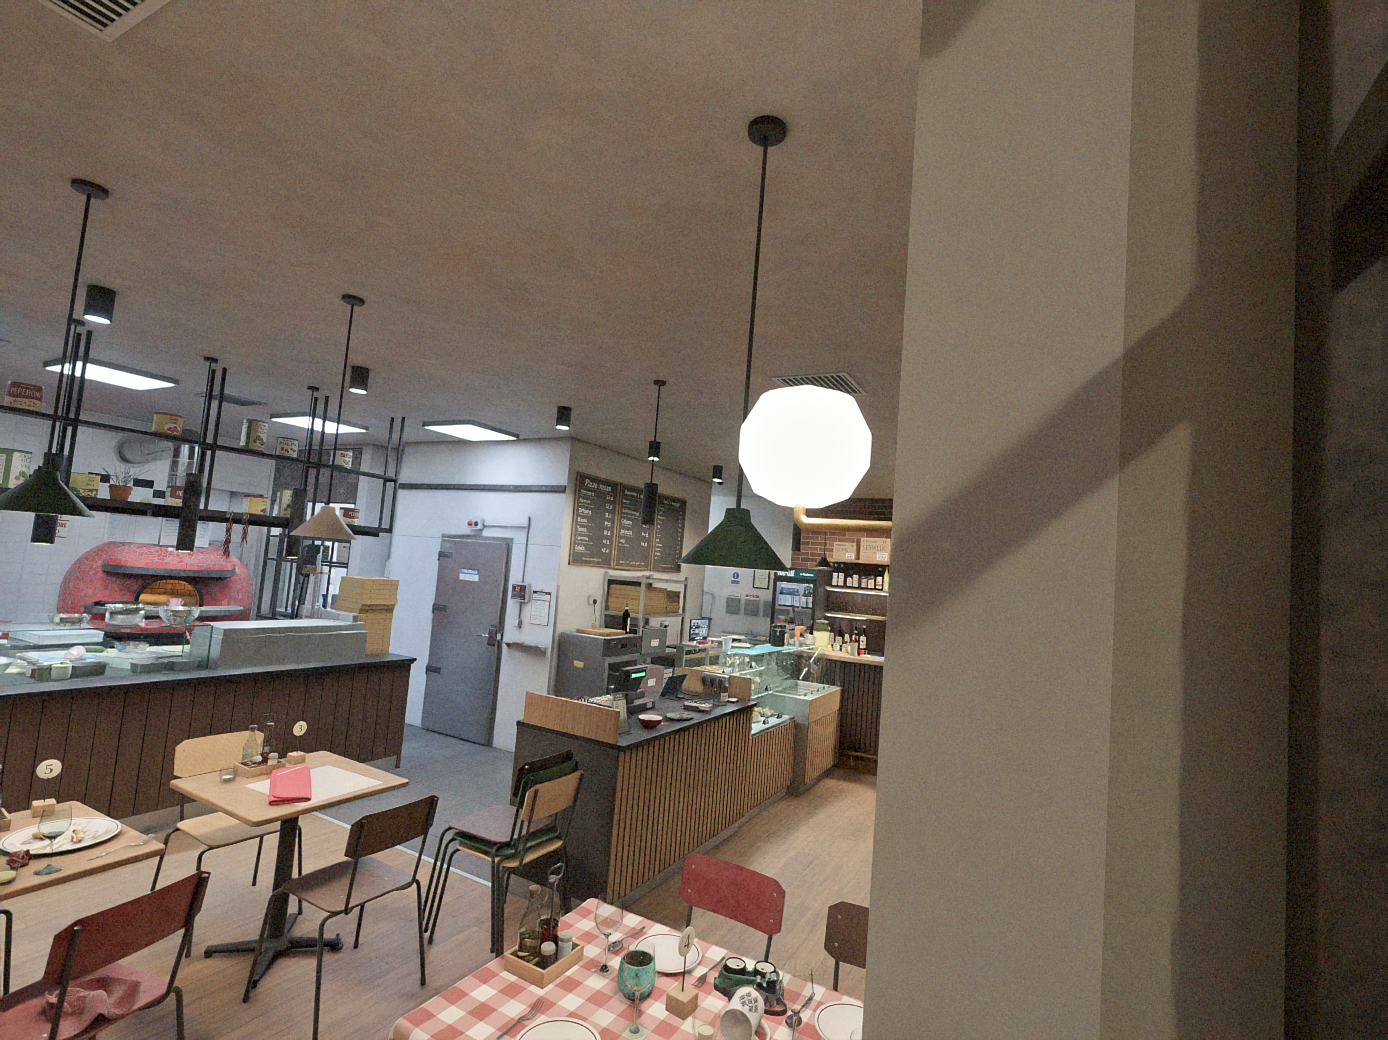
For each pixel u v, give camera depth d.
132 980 2.007
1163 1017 0.348
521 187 2.139
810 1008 1.731
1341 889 0.285
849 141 1.788
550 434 6.368
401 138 1.933
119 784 3.973
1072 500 0.392
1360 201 0.293
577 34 1.498
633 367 3.991
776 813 5.285
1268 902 0.333
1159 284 0.382
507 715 6.440
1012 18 0.437
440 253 2.664
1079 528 0.389
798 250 2.405
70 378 4.176
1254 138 0.368
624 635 6.445
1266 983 0.330
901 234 2.238
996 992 0.384
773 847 4.618
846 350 3.402
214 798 2.783
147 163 2.176
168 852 3.854
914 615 0.427
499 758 6.130
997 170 0.431
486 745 6.510
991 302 0.425
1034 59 0.428
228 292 3.287
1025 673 0.394
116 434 7.398
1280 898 0.331
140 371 5.091
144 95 1.833
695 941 1.994
